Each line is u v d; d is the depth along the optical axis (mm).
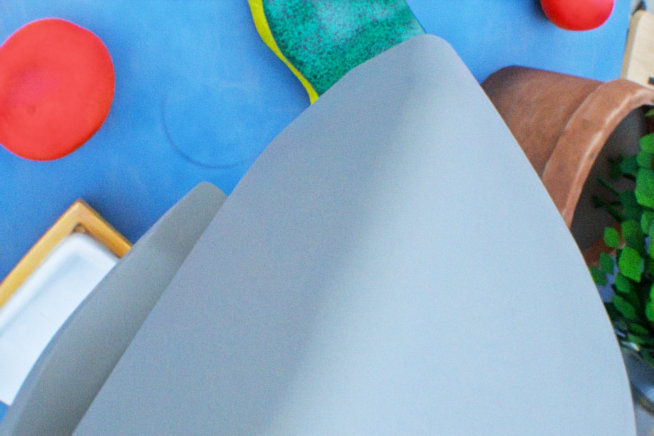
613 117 185
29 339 196
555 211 68
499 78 266
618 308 168
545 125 218
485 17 254
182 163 220
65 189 197
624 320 191
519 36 273
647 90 192
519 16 265
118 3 169
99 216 192
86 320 66
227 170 232
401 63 51
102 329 68
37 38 129
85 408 60
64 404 57
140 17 177
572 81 224
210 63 202
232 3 192
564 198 200
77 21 164
